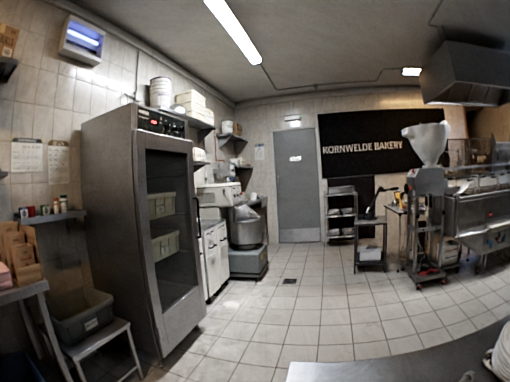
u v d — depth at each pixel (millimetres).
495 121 3128
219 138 4451
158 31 2315
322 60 3424
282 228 5111
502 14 1127
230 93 4739
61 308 1175
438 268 2200
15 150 1038
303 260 3912
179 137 1998
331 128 4743
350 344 1638
